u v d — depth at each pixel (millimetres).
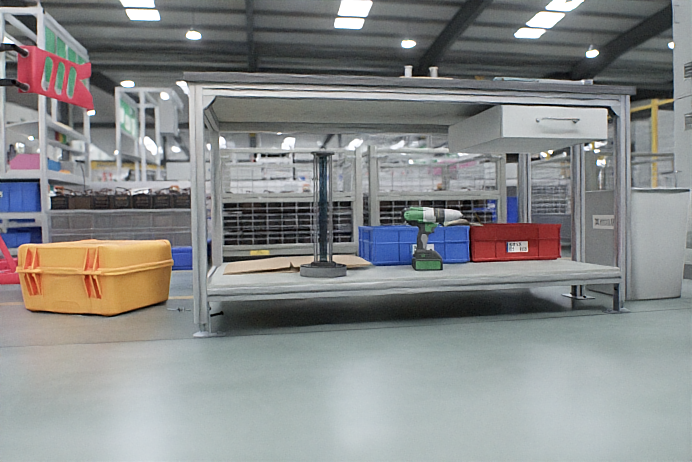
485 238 2018
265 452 770
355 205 3592
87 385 1083
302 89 1533
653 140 6936
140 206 3390
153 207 3405
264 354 1315
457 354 1284
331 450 774
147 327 1648
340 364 1218
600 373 1107
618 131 1734
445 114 2050
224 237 3533
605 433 808
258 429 854
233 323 1694
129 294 1873
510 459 733
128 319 1778
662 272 1979
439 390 1028
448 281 1629
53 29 4001
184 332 1572
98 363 1247
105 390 1052
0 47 2028
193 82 1479
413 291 1610
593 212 2182
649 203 1945
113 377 1137
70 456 758
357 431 841
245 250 3470
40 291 1890
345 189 4212
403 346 1371
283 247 3508
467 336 1466
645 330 1484
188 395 1020
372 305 1983
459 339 1434
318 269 1621
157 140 7226
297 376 1133
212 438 821
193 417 908
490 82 1619
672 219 1969
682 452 734
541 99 1668
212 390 1048
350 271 1793
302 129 2194
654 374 1089
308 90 1547
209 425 872
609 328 1522
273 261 1994
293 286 1544
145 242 2021
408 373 1141
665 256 1976
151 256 1989
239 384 1084
